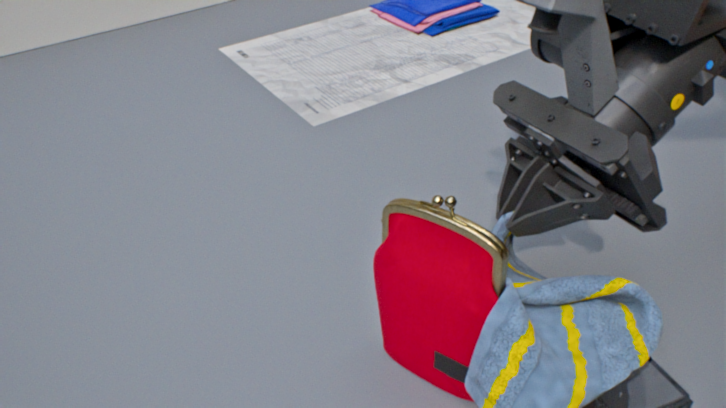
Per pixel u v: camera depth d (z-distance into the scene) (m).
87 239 0.615
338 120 0.788
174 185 0.685
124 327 0.519
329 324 0.511
